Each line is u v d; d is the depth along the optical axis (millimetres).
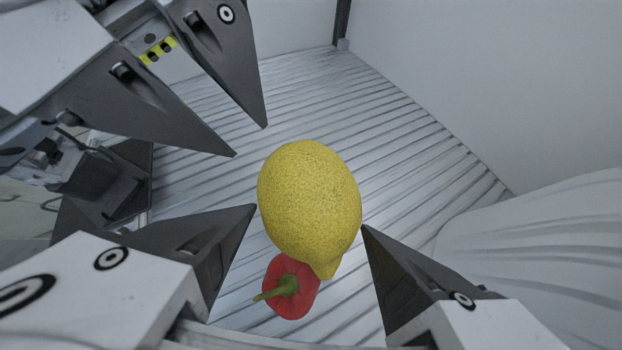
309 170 81
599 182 98
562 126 197
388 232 265
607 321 74
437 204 289
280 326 201
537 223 120
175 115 64
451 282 54
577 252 86
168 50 84
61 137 191
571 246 90
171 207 285
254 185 308
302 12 487
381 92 464
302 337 194
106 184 258
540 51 190
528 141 246
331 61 554
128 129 56
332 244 77
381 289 71
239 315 206
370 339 192
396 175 321
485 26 239
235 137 371
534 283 103
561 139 202
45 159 171
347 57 573
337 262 92
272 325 201
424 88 404
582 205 96
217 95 452
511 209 161
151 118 59
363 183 325
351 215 80
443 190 304
